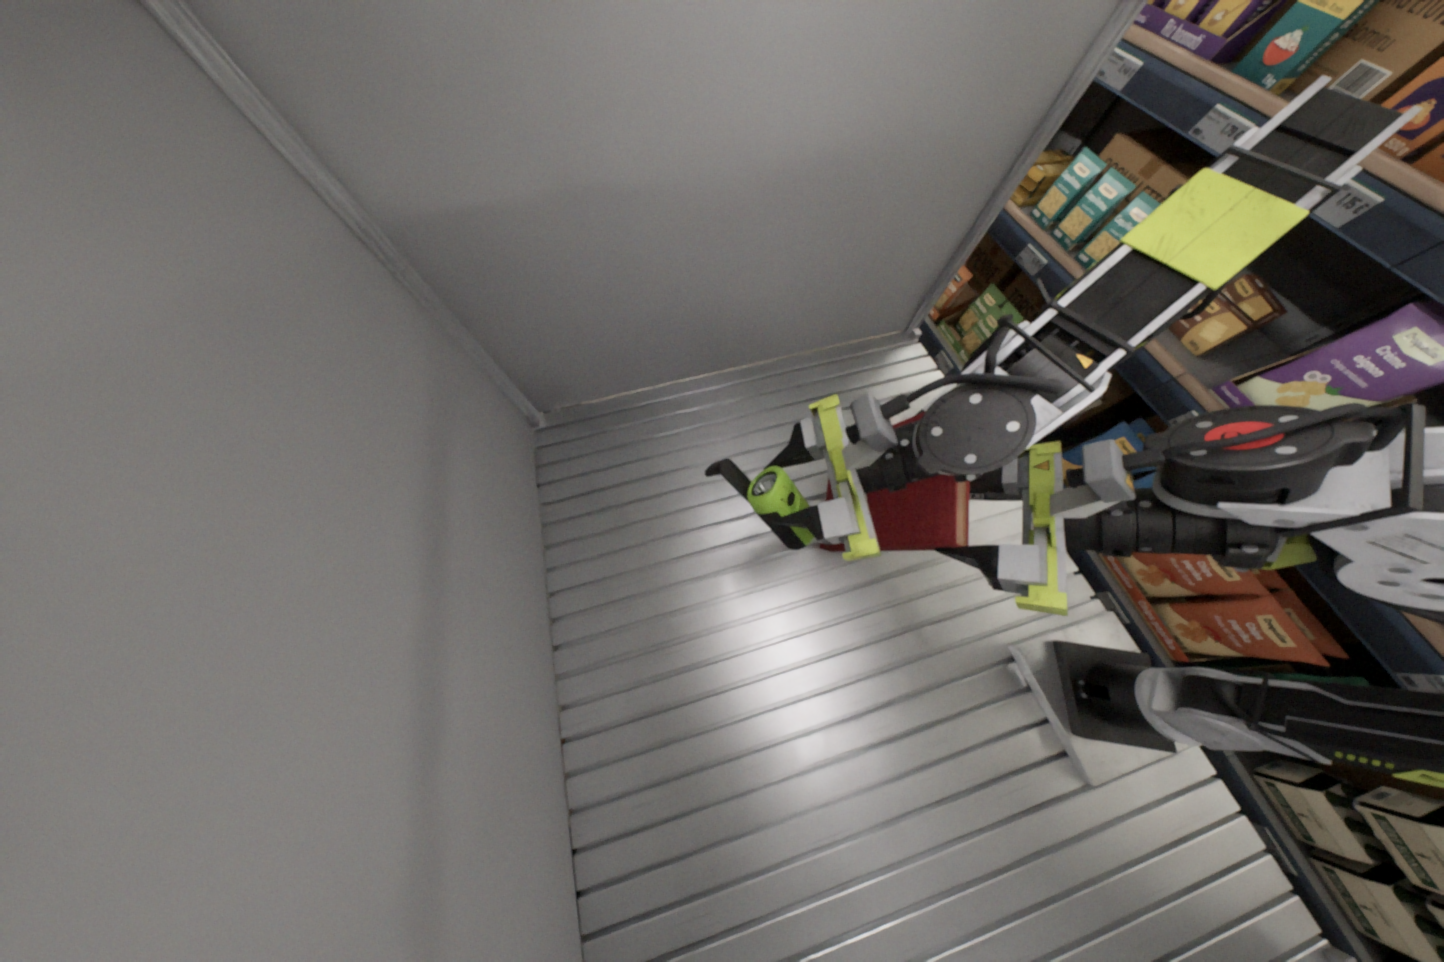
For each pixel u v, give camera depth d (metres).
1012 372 0.228
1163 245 0.212
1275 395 0.811
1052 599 0.261
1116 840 0.433
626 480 0.637
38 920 0.113
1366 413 0.172
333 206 0.323
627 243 0.446
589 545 0.589
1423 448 0.154
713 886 0.420
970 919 0.406
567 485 0.633
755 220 0.465
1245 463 0.178
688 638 0.541
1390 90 0.663
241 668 0.182
